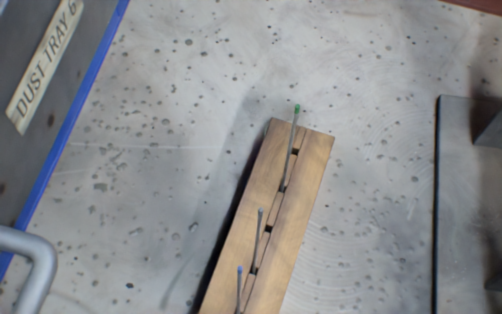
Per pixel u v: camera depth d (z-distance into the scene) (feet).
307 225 1.547
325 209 1.565
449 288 1.463
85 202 1.552
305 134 1.494
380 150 1.636
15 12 0.808
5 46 0.805
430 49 1.766
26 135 0.925
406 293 1.488
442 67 1.744
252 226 1.397
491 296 1.460
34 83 0.900
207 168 1.599
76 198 1.555
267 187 1.436
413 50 1.763
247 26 1.778
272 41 1.761
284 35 1.770
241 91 1.693
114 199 1.557
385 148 1.638
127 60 1.719
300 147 1.480
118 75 1.700
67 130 1.095
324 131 1.653
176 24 1.772
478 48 1.772
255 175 1.446
